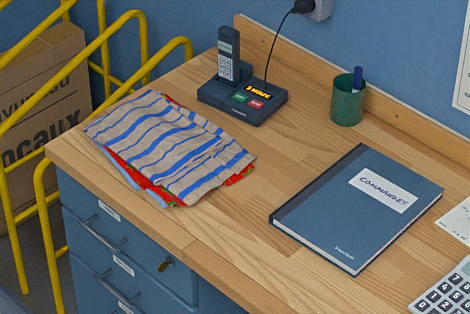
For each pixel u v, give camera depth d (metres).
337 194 1.930
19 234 2.915
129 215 1.931
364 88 2.073
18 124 2.733
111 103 2.338
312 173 2.009
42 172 2.270
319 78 2.228
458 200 1.953
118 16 2.753
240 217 1.911
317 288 1.775
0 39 2.764
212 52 2.328
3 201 2.493
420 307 1.717
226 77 2.169
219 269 1.807
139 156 1.991
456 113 1.995
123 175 1.998
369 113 2.160
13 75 2.627
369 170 1.984
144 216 1.910
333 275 1.799
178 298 2.009
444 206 1.939
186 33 2.553
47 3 2.832
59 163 2.054
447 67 1.952
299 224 1.866
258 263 1.820
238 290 1.769
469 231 1.885
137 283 2.108
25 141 2.788
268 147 2.069
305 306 1.742
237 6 2.345
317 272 1.804
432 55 1.965
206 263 1.818
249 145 2.073
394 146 2.076
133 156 1.989
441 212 1.926
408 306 1.727
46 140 2.852
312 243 1.830
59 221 2.959
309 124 2.128
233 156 2.020
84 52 2.451
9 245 2.880
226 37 2.098
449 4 1.868
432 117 2.051
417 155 2.055
